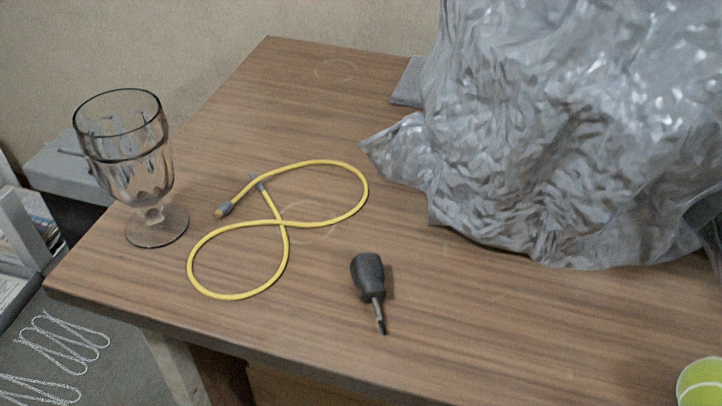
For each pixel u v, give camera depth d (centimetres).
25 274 150.4
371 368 54.1
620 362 54.5
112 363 133.2
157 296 60.2
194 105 131.4
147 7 116.2
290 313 58.7
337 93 89.7
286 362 55.6
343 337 56.6
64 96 143.4
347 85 91.5
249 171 75.5
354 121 84.1
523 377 53.4
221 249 65.2
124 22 120.8
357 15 103.0
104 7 119.6
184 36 118.5
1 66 143.0
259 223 67.5
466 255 64.7
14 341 137.2
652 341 56.3
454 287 61.3
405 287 61.3
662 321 58.1
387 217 69.2
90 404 125.4
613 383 52.9
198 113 85.5
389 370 53.9
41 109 149.9
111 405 125.4
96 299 59.8
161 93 132.0
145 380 130.0
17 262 155.2
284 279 62.0
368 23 103.5
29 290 145.5
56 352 135.1
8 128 160.6
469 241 66.3
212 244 65.8
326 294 60.5
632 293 60.8
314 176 74.8
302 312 58.8
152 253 64.7
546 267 63.4
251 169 75.8
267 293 60.6
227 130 82.3
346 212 69.8
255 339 56.4
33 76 141.8
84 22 124.3
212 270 62.9
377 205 70.8
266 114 85.3
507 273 62.8
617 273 62.8
